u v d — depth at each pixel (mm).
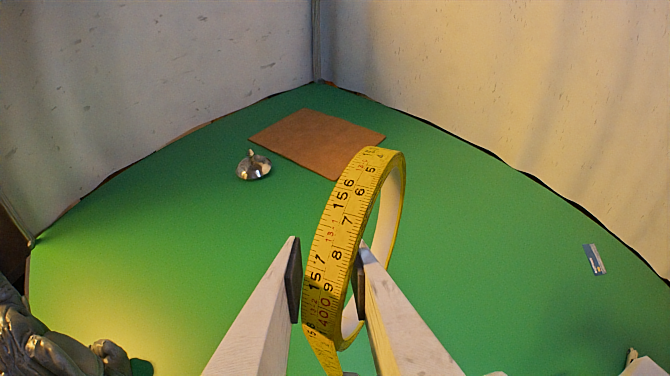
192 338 301
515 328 314
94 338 253
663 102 210
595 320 286
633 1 161
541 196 528
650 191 306
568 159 482
